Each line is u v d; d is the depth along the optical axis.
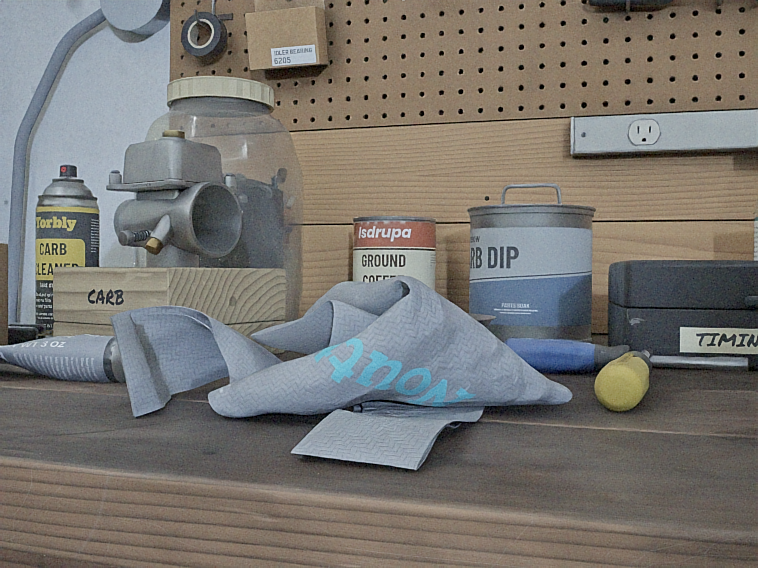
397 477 0.272
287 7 1.004
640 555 0.222
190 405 0.412
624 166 0.901
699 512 0.232
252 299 0.638
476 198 0.956
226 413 0.369
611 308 0.690
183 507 0.269
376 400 0.418
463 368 0.370
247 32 0.995
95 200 0.813
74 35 1.134
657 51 0.887
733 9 0.861
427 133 0.974
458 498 0.247
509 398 0.390
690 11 0.875
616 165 0.904
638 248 0.898
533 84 0.931
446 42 0.964
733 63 0.862
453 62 0.961
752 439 0.336
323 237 1.020
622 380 0.393
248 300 0.634
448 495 0.250
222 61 1.061
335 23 1.009
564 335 0.768
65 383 0.486
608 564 0.225
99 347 0.487
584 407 0.417
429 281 0.898
